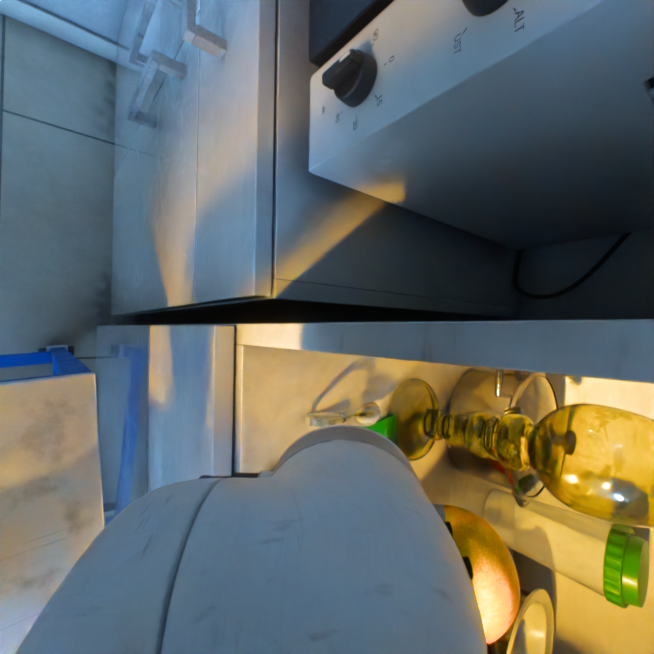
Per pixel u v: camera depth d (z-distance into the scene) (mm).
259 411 299
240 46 327
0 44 828
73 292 917
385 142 258
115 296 839
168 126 512
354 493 105
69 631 80
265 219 305
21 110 852
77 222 922
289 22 319
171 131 499
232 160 336
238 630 78
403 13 227
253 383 295
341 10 269
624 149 262
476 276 537
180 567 89
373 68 241
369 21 259
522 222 439
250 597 80
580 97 205
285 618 76
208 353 294
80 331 926
